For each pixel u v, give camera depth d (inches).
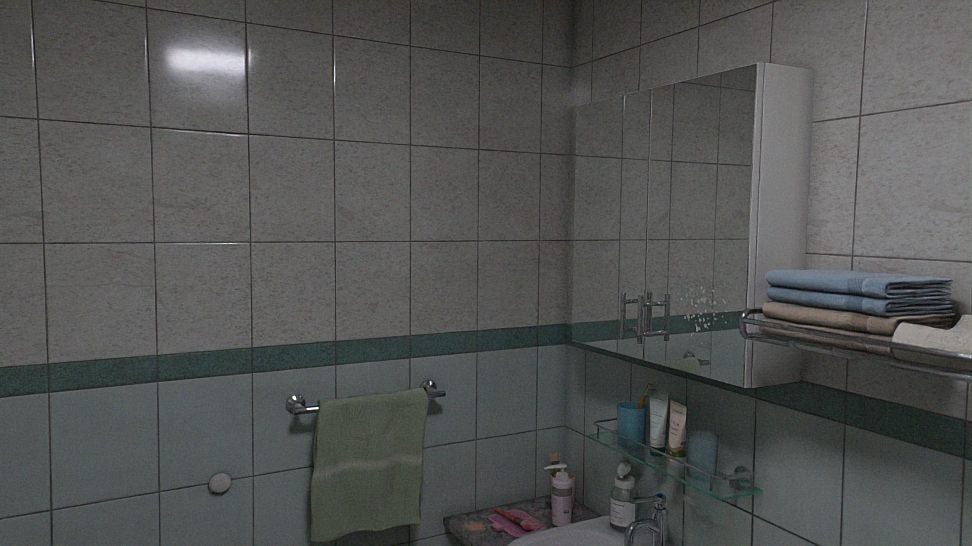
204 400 63.96
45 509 58.83
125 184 59.79
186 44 61.26
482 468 78.35
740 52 58.93
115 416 60.70
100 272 59.39
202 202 62.70
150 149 60.49
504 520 75.36
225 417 64.93
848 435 51.28
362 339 70.63
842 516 51.94
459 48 73.44
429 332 74.08
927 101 45.89
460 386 76.30
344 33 67.63
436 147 72.98
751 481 59.08
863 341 40.79
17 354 57.12
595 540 69.52
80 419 59.50
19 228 56.58
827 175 52.14
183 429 63.31
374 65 69.24
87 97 58.11
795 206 52.98
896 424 48.19
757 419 58.33
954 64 44.47
